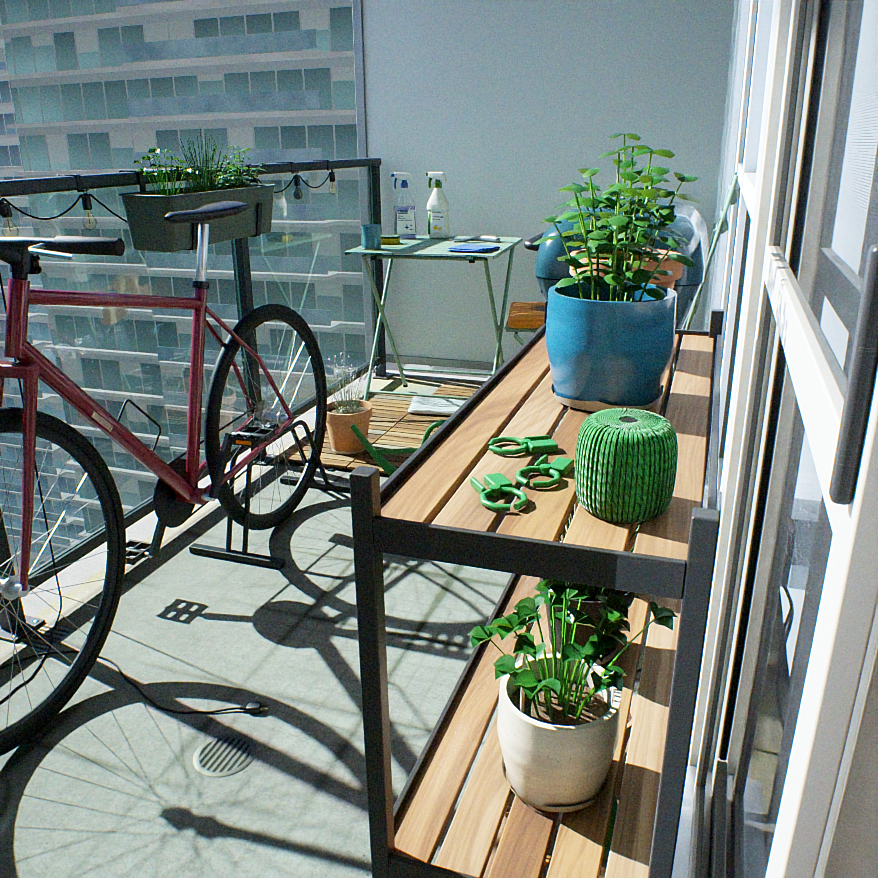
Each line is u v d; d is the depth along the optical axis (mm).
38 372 1487
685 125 3321
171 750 1571
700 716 1467
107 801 1444
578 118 3451
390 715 1667
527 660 758
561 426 795
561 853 717
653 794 781
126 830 1381
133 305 1778
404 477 683
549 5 3338
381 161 3803
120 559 1803
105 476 1733
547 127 3506
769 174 1137
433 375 4108
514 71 3473
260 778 1500
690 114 3301
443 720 883
